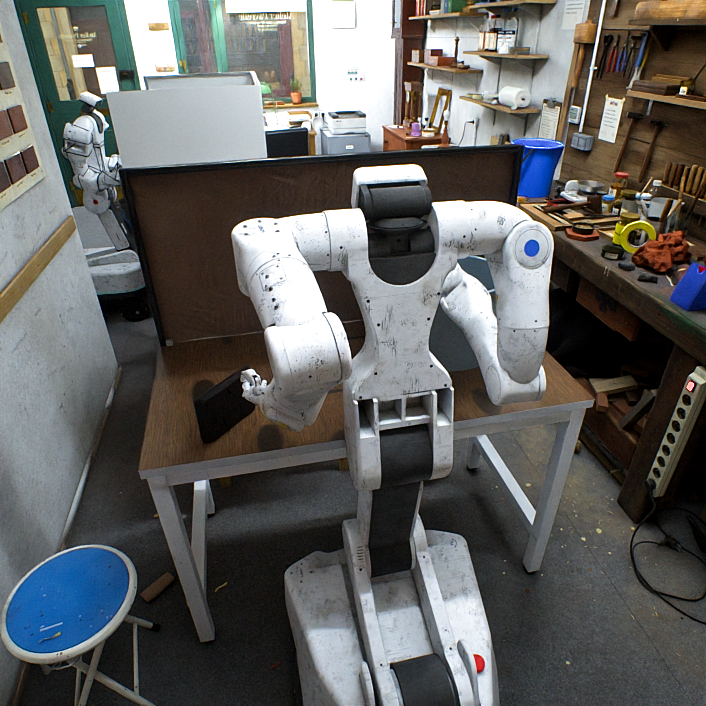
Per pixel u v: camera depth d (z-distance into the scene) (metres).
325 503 2.160
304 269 0.693
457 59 4.624
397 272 0.896
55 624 1.243
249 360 1.627
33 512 1.785
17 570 1.629
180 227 1.542
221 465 1.267
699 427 1.682
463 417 1.374
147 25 5.181
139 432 2.559
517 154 1.624
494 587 1.819
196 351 1.678
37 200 2.112
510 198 1.707
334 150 5.598
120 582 1.342
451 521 2.070
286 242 0.754
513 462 2.344
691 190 2.267
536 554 1.792
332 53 5.631
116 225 3.362
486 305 1.173
